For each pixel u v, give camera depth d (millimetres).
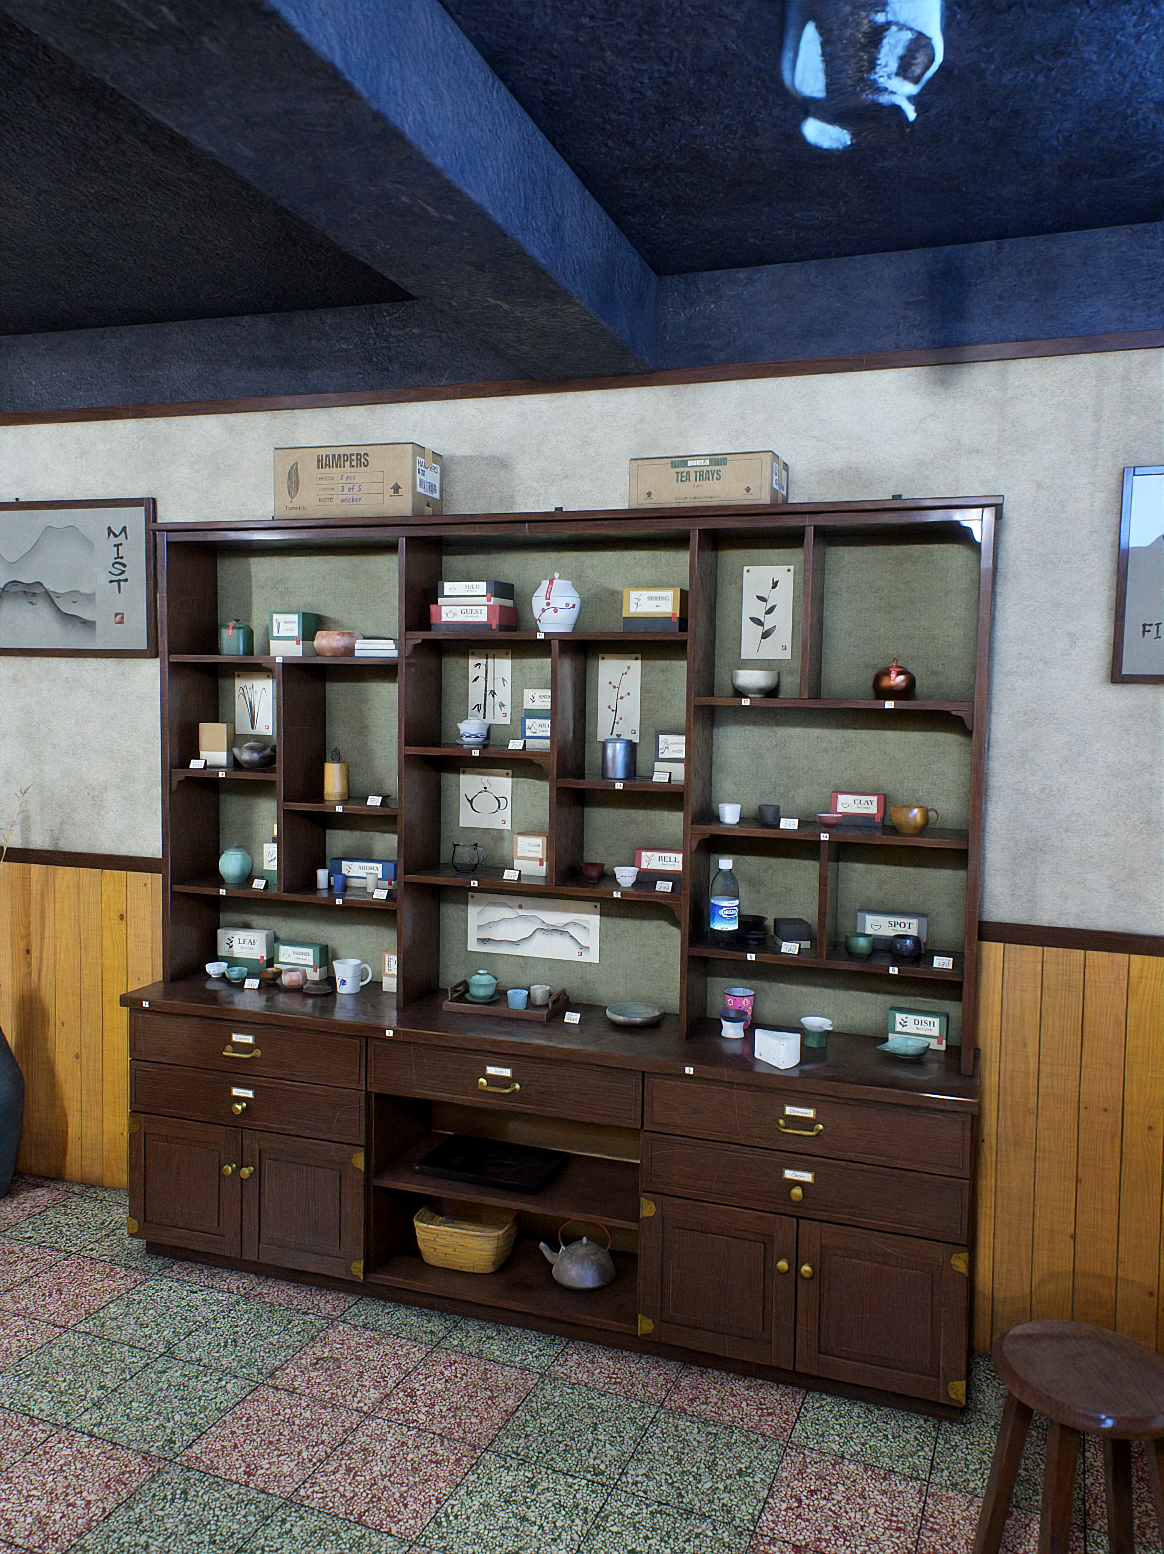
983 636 2697
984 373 2901
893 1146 2700
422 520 3112
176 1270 3387
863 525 2796
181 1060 3326
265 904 3648
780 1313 2810
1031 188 2579
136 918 3819
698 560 2920
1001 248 2868
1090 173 2506
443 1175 3175
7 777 3964
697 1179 2857
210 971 3547
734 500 2868
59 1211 3751
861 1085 2694
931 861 2995
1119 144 2376
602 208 2683
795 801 3097
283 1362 2945
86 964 3894
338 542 3323
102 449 3755
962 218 2741
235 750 3492
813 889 3096
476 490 3353
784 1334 2810
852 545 3008
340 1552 2326
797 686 3076
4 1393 2823
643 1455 2616
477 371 3324
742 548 3099
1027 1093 2966
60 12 1511
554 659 3043
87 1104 3928
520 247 2261
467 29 1984
